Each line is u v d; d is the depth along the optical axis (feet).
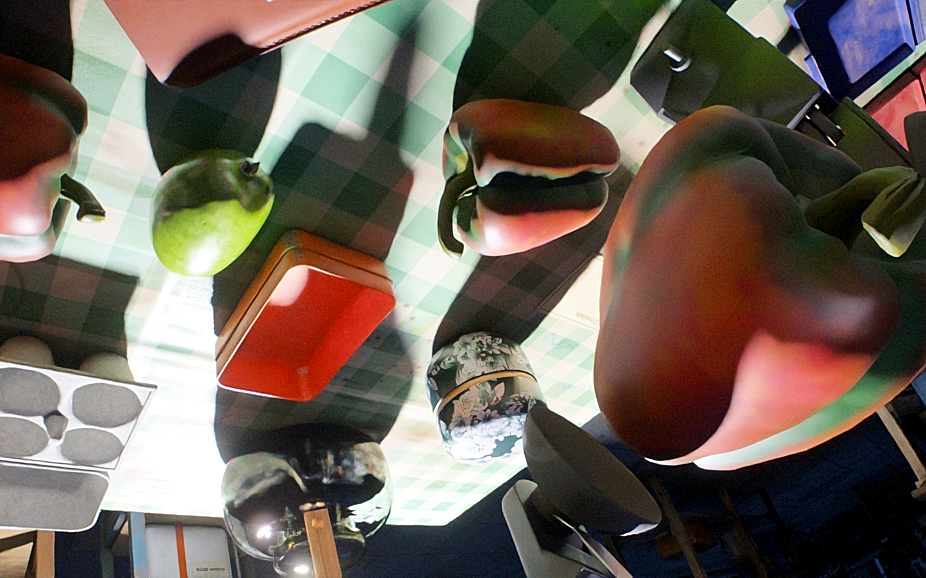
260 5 0.630
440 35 0.792
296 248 0.972
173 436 1.391
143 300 1.010
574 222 0.929
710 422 0.379
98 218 0.600
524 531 0.410
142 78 0.682
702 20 0.816
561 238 1.273
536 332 1.554
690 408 0.377
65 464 1.150
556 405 1.953
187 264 0.823
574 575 0.346
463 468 2.134
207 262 0.832
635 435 0.450
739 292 0.303
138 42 0.607
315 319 1.225
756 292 0.298
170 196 0.745
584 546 0.448
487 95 0.910
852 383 0.328
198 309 1.084
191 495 1.659
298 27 0.685
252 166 0.789
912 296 0.320
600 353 0.445
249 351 1.232
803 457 14.349
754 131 0.334
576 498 0.390
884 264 0.334
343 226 1.047
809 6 0.901
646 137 1.092
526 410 1.342
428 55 0.815
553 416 0.488
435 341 1.443
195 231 0.775
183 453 1.468
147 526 5.304
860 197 0.306
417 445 1.869
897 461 21.674
